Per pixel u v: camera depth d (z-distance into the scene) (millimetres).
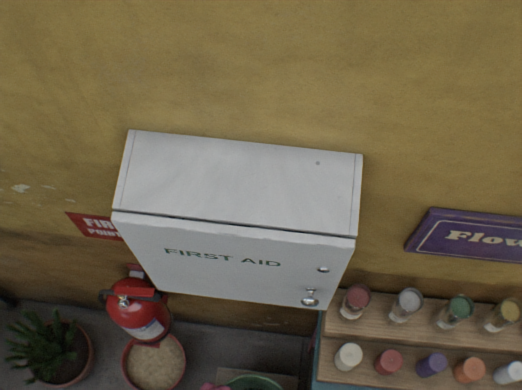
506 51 688
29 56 823
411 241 1281
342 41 714
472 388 1715
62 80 874
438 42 691
